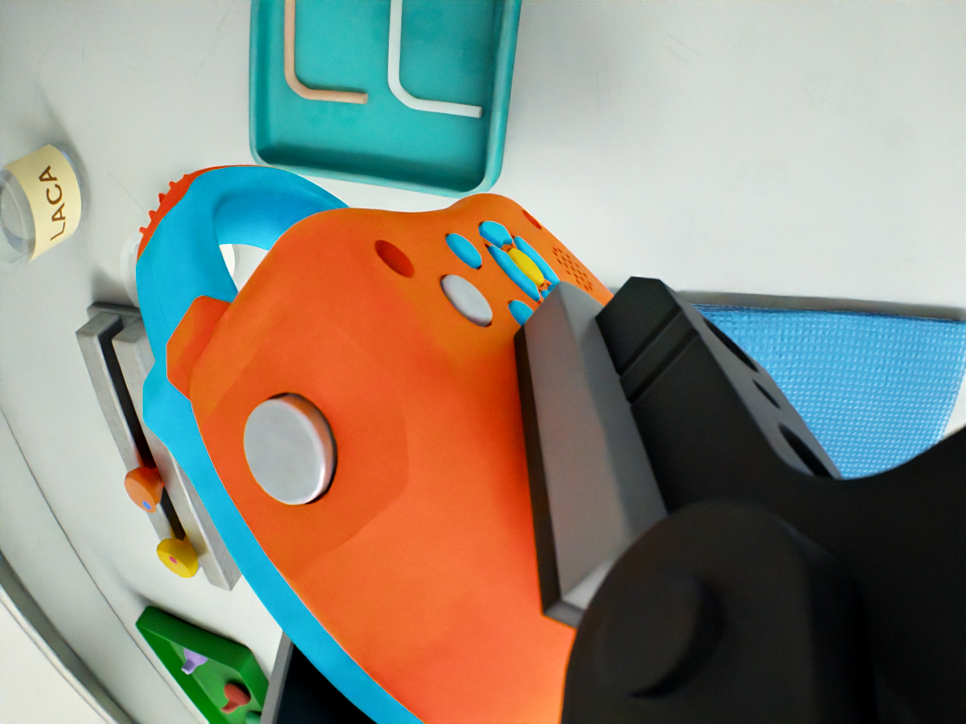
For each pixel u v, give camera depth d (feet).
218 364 0.178
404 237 0.191
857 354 0.550
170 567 0.910
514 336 0.199
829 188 0.494
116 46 0.579
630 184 0.545
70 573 1.303
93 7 0.555
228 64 0.568
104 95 0.618
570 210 0.573
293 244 0.167
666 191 0.540
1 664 0.922
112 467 1.030
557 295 0.186
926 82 0.412
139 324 0.738
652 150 0.523
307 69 0.542
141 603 1.357
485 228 0.251
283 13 0.515
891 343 0.533
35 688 1.014
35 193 0.601
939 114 0.422
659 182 0.537
